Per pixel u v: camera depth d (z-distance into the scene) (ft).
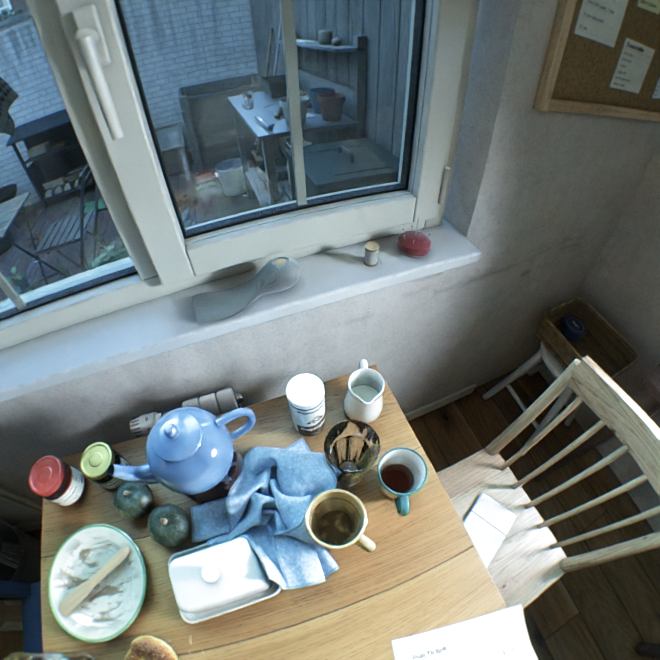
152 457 1.392
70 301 1.798
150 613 1.315
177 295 2.012
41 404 2.006
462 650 1.159
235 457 1.721
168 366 2.209
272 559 1.481
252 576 1.314
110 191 1.440
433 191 2.053
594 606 2.650
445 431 4.436
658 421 2.071
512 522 2.283
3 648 2.420
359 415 1.945
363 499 1.731
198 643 1.233
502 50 1.399
